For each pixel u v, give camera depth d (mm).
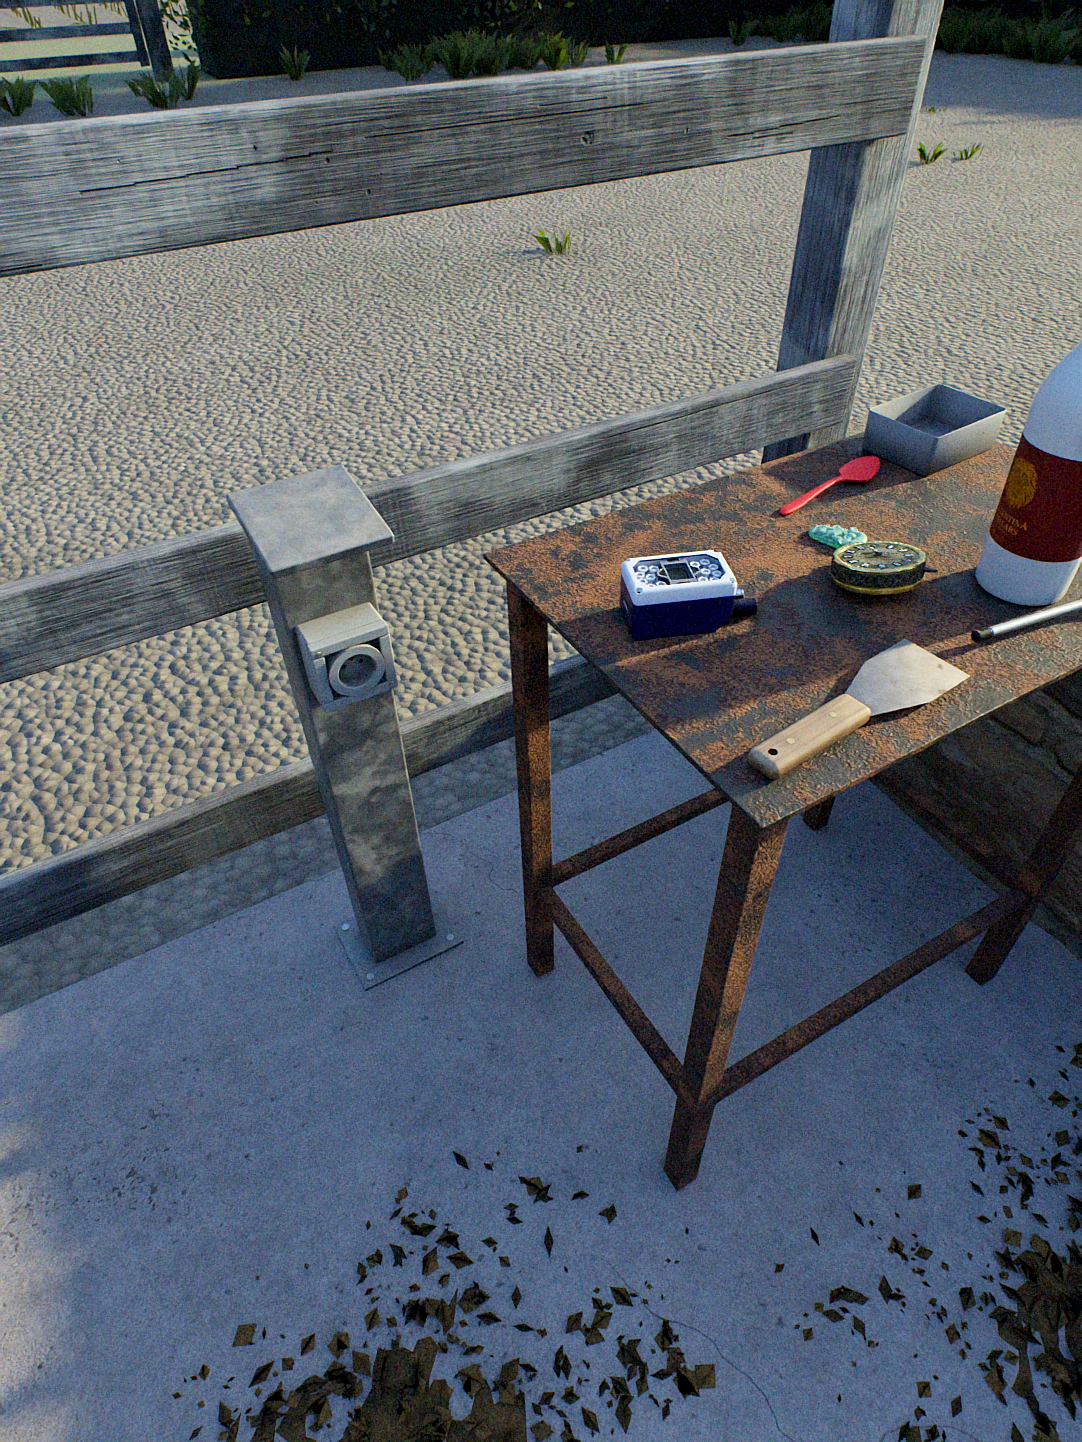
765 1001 1251
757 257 3962
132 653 1894
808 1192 1064
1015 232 4178
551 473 1088
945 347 3110
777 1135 1114
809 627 737
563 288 3689
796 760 607
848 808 1516
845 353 1261
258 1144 1119
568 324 3363
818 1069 1176
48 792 1594
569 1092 1160
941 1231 1030
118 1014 1257
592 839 1477
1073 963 1286
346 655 878
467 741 1295
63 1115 1151
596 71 839
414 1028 1232
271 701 1768
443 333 3318
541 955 1251
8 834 1522
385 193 806
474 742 1304
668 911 1367
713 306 3483
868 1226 1035
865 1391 920
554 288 3692
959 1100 1142
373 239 4317
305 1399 924
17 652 880
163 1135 1130
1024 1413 904
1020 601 749
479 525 1078
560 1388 927
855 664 700
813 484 921
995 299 3476
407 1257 1021
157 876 1143
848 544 791
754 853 629
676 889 1398
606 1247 1024
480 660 1852
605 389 2895
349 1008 1256
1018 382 2869
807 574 796
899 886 1393
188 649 1900
